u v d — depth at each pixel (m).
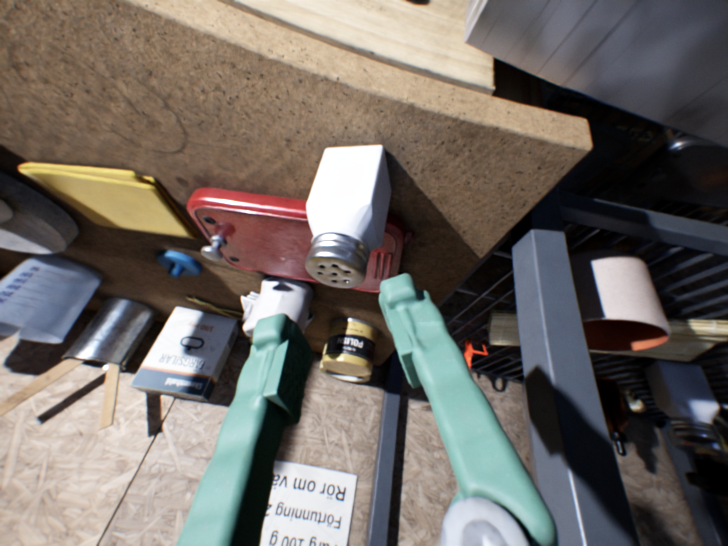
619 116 0.929
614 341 0.361
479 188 0.253
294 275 0.390
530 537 0.077
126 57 0.220
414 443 0.668
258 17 0.230
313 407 0.662
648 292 0.316
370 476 0.628
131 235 0.405
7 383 0.606
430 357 0.116
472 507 0.079
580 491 0.192
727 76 0.217
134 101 0.245
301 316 0.421
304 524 0.576
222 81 0.218
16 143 0.306
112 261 0.474
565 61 0.216
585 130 0.223
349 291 0.437
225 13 0.205
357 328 0.507
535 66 0.220
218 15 0.203
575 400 0.217
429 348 0.119
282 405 0.128
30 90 0.256
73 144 0.293
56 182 0.329
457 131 0.217
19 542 0.527
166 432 0.604
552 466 0.208
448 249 0.323
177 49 0.208
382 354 0.645
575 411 0.214
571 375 0.225
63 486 0.557
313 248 0.203
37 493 0.550
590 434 0.209
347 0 0.255
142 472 0.576
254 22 0.208
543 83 0.404
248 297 0.493
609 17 0.198
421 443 0.671
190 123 0.250
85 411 0.602
